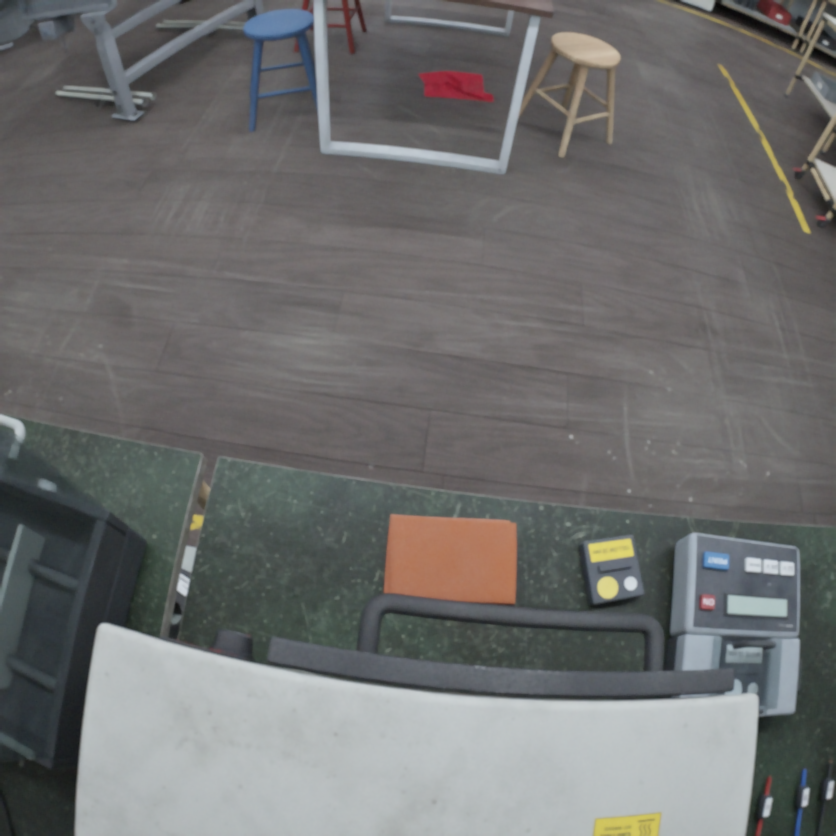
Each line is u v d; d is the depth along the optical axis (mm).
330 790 254
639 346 1726
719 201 2162
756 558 564
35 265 1685
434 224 1884
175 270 1708
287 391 1540
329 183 1947
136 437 1429
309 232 1822
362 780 258
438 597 561
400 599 349
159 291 1664
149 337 1581
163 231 1787
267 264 1744
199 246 1763
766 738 507
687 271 1916
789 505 1512
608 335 1732
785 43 3705
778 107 2831
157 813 230
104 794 229
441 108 2245
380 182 1968
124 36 2606
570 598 582
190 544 1314
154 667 273
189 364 1550
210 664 279
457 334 1677
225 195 1887
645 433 1581
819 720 515
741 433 1615
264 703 273
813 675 545
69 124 2117
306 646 317
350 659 316
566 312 1757
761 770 488
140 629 517
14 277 1654
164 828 226
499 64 2511
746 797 258
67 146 2028
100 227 1785
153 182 1910
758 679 502
